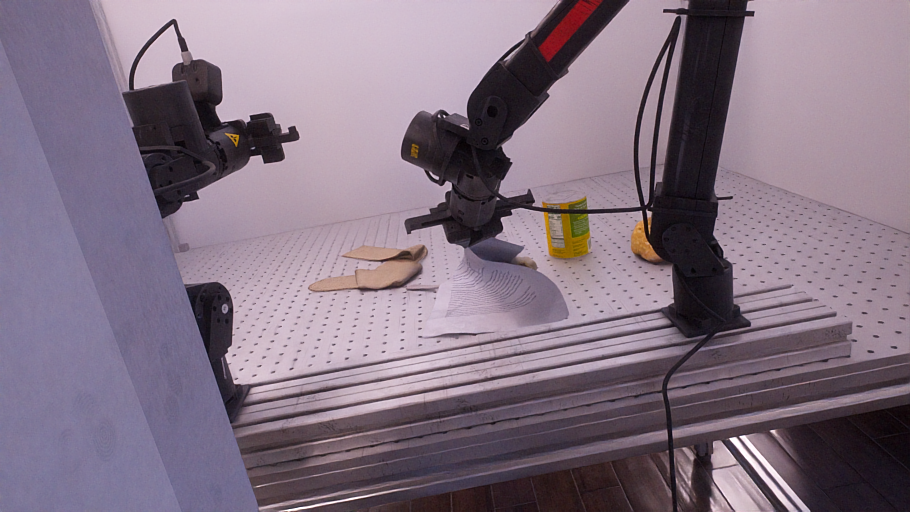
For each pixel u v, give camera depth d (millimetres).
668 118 1521
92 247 203
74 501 173
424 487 621
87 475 180
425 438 601
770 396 608
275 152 731
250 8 1370
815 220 996
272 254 1348
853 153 968
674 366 590
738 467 1738
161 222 254
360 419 593
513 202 626
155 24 1364
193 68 657
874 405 634
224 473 271
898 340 628
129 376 211
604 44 1454
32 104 185
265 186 1493
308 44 1402
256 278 1198
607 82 1482
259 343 891
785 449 1776
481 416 603
